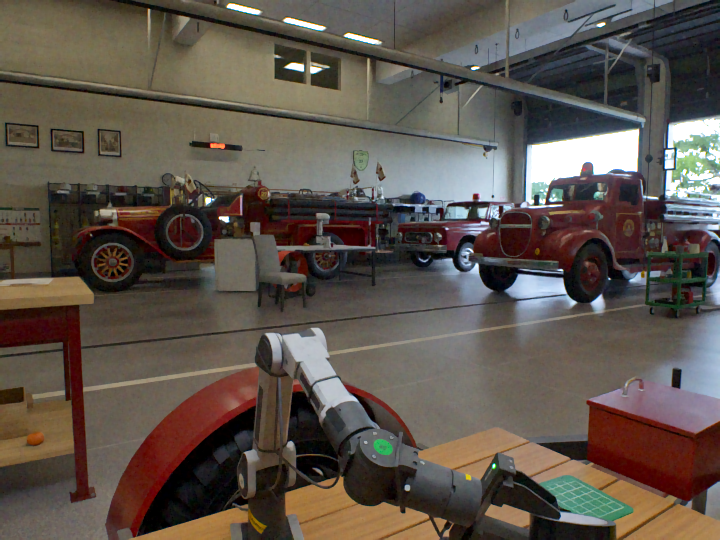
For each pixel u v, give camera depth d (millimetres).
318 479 1273
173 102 11571
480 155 18421
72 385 2002
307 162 14549
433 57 13384
